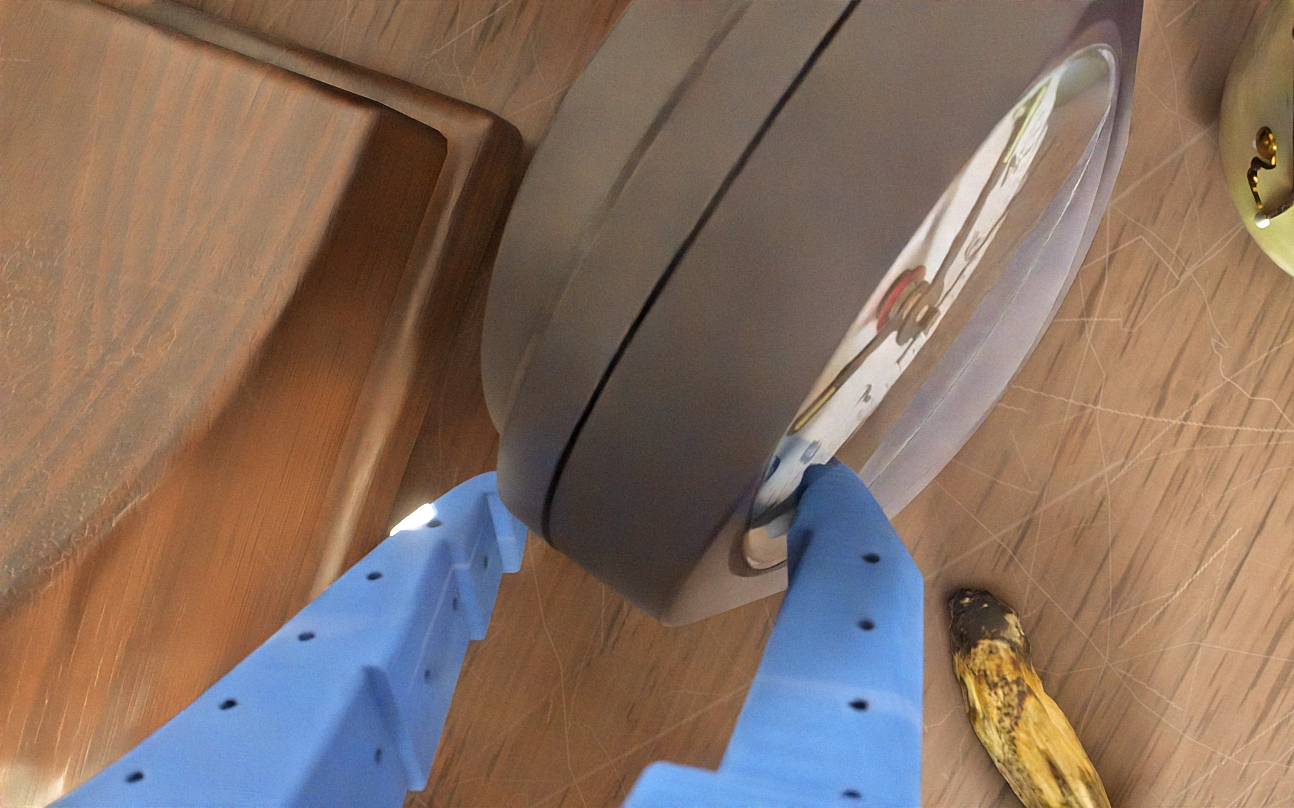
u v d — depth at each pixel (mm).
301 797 76
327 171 140
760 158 74
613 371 83
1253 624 157
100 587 123
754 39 74
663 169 76
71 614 119
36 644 115
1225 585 158
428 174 158
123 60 149
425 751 98
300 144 141
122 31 149
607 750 183
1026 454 164
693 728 179
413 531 108
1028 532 165
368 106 140
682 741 180
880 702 81
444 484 189
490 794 189
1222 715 158
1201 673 159
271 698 86
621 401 82
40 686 119
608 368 82
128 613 130
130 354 135
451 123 160
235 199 142
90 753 133
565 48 180
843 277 72
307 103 142
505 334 93
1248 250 155
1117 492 161
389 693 91
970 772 168
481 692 189
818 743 77
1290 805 156
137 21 150
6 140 151
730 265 75
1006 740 150
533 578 185
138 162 146
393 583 100
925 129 71
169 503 130
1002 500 166
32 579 113
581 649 184
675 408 79
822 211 72
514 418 90
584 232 83
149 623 135
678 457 81
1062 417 163
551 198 86
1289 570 155
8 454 124
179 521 133
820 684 84
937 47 72
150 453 127
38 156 149
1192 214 157
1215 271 156
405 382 166
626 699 182
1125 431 161
